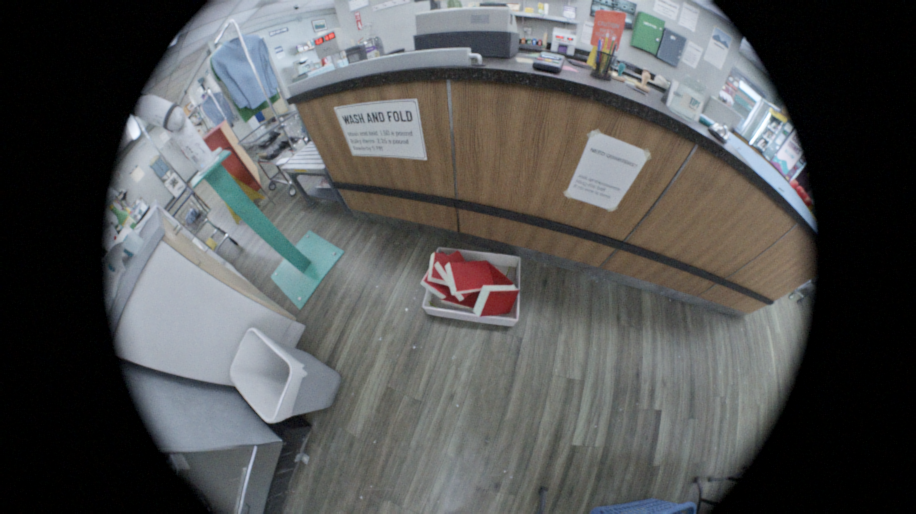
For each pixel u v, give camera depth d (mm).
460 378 849
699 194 453
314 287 1106
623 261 892
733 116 815
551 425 701
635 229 713
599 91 377
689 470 376
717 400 537
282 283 1125
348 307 1048
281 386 688
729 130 934
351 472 588
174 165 2491
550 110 502
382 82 530
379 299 1071
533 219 882
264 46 753
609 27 616
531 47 1459
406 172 907
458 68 452
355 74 530
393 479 587
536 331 946
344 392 804
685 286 822
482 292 859
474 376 851
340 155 919
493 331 961
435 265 936
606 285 1048
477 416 752
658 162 466
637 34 1017
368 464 620
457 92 544
